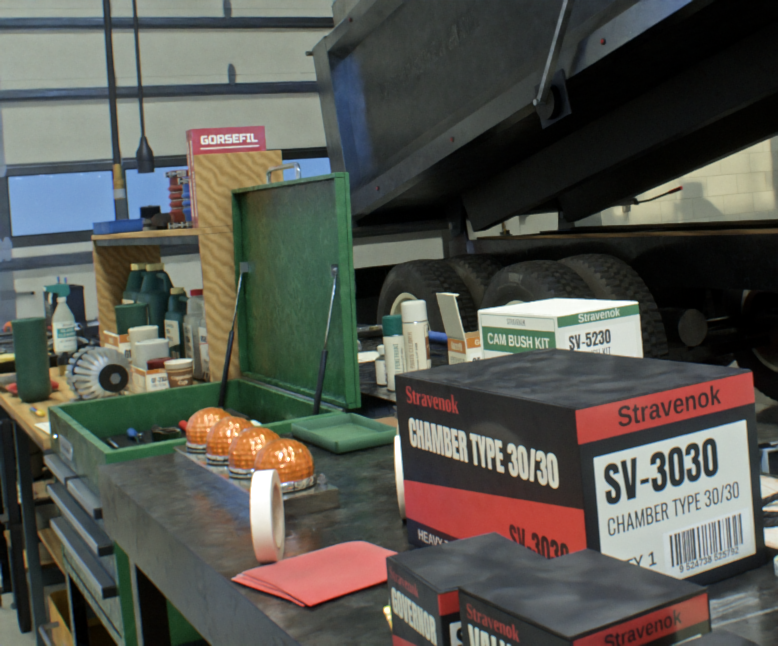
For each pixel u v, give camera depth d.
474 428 1.290
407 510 1.445
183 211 3.548
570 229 8.318
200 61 8.989
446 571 0.964
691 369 1.291
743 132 6.657
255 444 1.764
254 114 9.192
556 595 0.855
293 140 9.349
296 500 1.620
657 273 6.191
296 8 9.432
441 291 6.858
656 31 4.915
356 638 1.131
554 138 6.784
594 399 1.159
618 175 7.717
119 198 2.382
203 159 3.146
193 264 8.858
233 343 3.156
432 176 7.185
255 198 3.045
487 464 1.270
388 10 7.242
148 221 3.999
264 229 2.987
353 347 2.491
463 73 6.487
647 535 1.159
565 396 1.190
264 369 3.021
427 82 6.880
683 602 0.829
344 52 7.884
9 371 4.464
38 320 3.530
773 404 6.967
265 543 1.361
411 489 1.432
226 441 1.867
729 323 6.649
